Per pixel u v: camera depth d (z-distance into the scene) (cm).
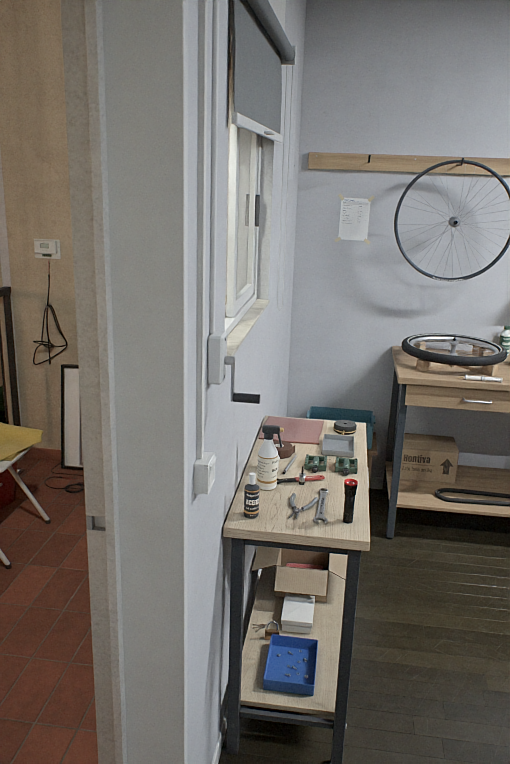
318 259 356.7
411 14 317.3
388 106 330.3
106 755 155.9
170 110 113.7
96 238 119.0
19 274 381.8
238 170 200.5
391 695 235.6
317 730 219.8
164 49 111.0
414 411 374.0
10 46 346.1
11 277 382.9
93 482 135.0
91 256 121.3
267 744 213.7
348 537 180.7
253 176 234.8
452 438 365.7
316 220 350.9
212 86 133.5
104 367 126.1
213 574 176.8
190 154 120.3
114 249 122.0
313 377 376.1
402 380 308.3
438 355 311.1
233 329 205.6
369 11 319.3
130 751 156.6
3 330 393.3
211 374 148.9
